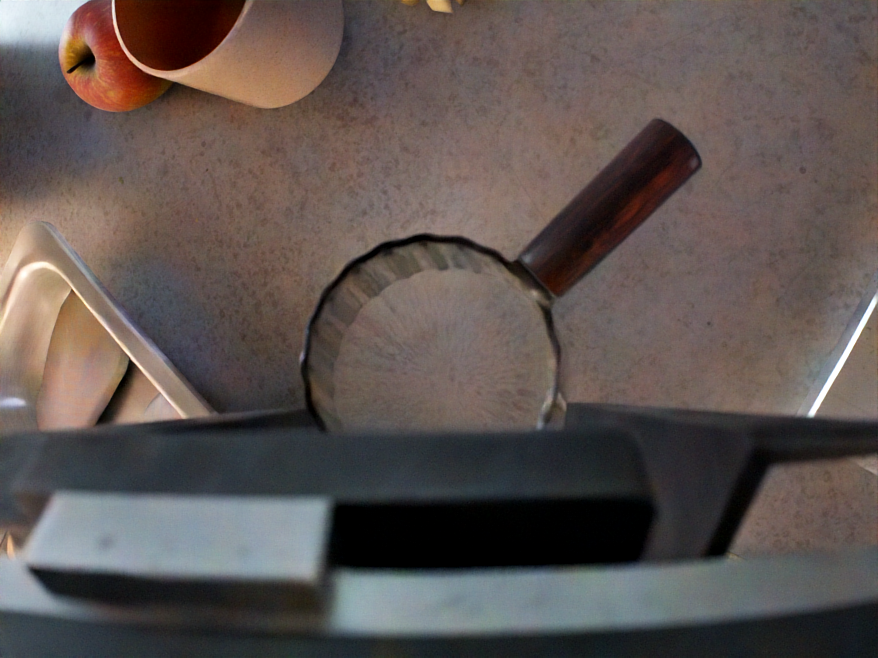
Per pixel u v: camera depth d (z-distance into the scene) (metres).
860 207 0.226
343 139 0.295
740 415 0.074
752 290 0.245
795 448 0.051
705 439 0.061
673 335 0.259
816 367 0.241
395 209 0.291
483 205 0.277
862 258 0.228
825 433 0.052
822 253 0.234
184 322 0.343
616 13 0.246
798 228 0.235
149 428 0.073
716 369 0.255
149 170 0.337
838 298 0.234
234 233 0.323
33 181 0.371
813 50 0.222
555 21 0.254
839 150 0.225
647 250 0.257
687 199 0.248
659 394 0.264
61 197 0.364
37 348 0.378
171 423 0.085
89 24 0.262
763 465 0.052
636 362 0.265
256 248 0.320
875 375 0.218
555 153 0.263
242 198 0.318
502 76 0.266
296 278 0.314
